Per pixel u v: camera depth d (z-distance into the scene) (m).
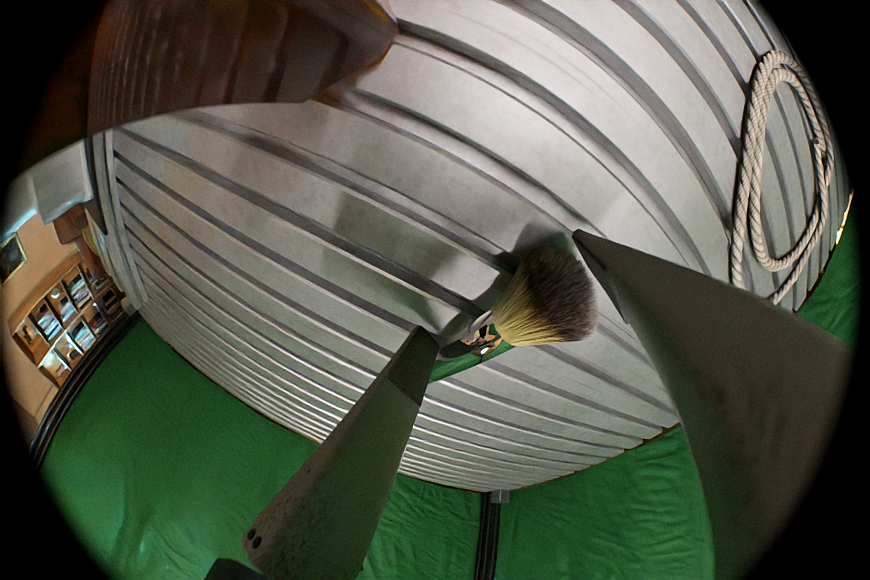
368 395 0.086
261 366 0.227
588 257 0.070
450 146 0.096
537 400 0.170
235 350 0.221
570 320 0.073
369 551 0.259
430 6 0.053
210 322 0.201
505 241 0.104
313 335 0.167
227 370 0.273
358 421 0.074
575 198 0.087
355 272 0.127
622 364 0.135
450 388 0.175
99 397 0.149
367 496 0.059
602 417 0.179
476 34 0.058
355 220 0.110
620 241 0.092
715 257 0.079
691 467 0.137
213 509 0.193
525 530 0.293
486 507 0.382
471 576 0.267
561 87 0.064
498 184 0.091
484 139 0.082
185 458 0.218
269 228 0.120
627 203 0.082
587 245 0.068
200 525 0.157
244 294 0.158
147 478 0.146
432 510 0.364
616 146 0.071
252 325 0.180
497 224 0.100
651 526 0.127
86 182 0.071
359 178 0.110
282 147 0.104
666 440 0.194
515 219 0.098
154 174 0.107
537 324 0.081
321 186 0.102
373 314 0.145
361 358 0.172
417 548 0.291
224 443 0.284
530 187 0.099
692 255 0.094
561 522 0.252
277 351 0.195
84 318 1.014
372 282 0.129
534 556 0.237
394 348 0.158
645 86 0.053
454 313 0.132
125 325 0.251
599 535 0.179
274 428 0.359
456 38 0.060
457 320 0.135
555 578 0.174
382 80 0.073
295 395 0.252
